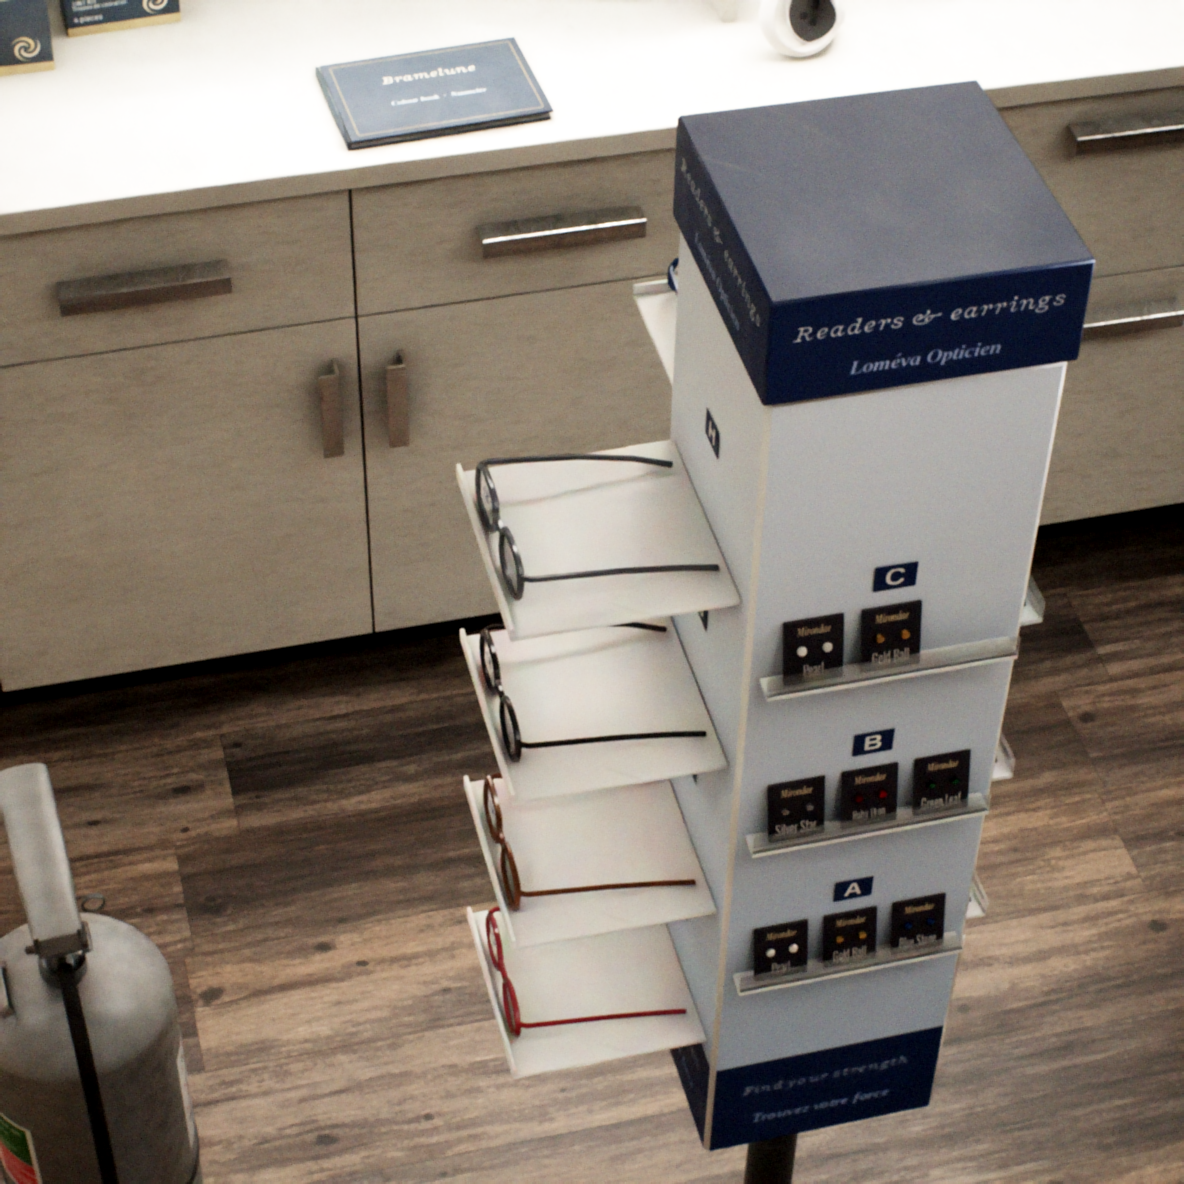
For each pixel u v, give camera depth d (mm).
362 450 3313
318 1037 3170
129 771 3481
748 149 1662
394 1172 3031
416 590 3501
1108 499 3714
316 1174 3027
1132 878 3375
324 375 3215
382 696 3591
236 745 3519
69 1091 2410
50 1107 2427
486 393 3299
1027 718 3581
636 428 3401
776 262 1575
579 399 3343
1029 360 1627
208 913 3307
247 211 3024
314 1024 3184
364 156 3003
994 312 1593
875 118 1690
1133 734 3562
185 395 3183
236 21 3212
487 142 3027
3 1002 2422
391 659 3643
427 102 3063
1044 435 1681
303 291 3121
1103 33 3230
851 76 3145
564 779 1836
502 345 3252
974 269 1573
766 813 1871
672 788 2048
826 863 1928
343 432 3284
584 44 3186
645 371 3339
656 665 1919
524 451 3380
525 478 1823
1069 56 3189
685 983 2109
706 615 1843
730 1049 2060
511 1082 3127
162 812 3429
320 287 3123
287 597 3451
